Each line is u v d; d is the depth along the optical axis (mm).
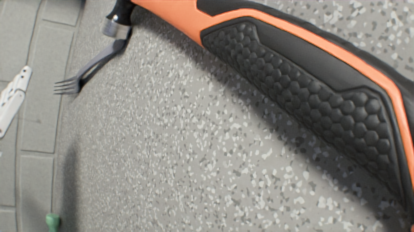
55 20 435
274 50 116
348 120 90
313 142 130
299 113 107
